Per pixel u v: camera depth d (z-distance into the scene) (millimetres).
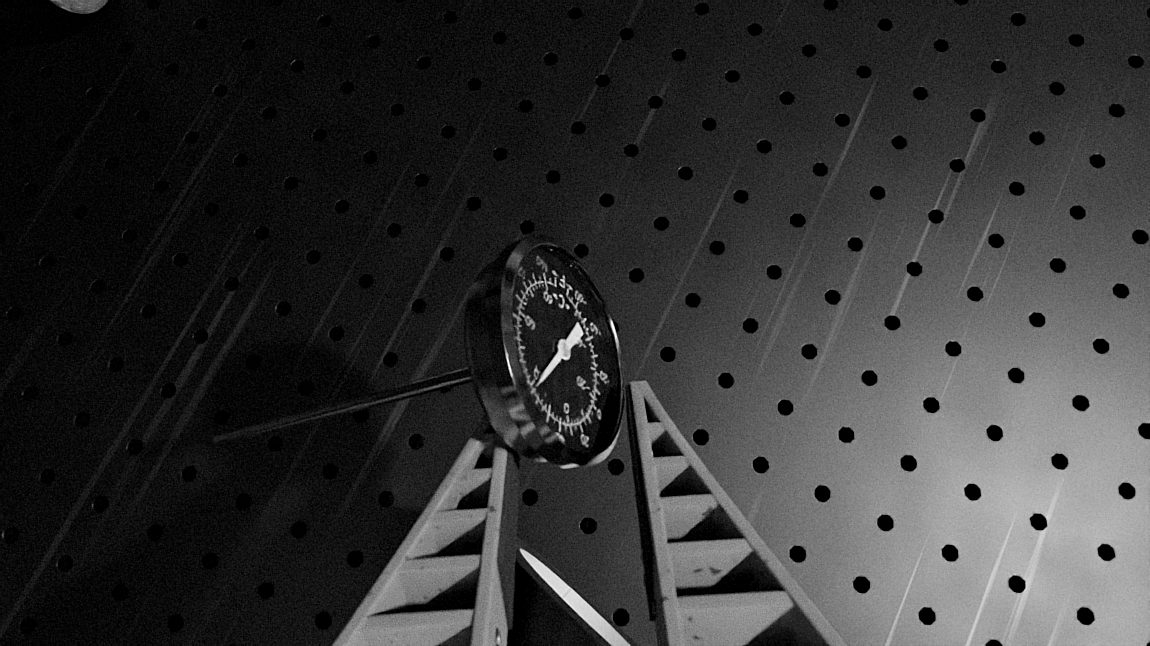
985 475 323
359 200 359
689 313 342
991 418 327
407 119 367
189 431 338
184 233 358
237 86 374
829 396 332
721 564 147
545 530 324
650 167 357
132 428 339
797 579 316
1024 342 334
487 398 168
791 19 371
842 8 371
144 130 370
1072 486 320
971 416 328
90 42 382
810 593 315
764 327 339
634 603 316
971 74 362
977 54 364
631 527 323
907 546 318
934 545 317
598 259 349
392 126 366
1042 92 358
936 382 331
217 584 324
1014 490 321
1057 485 321
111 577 326
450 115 367
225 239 357
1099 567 313
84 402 343
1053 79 359
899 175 352
